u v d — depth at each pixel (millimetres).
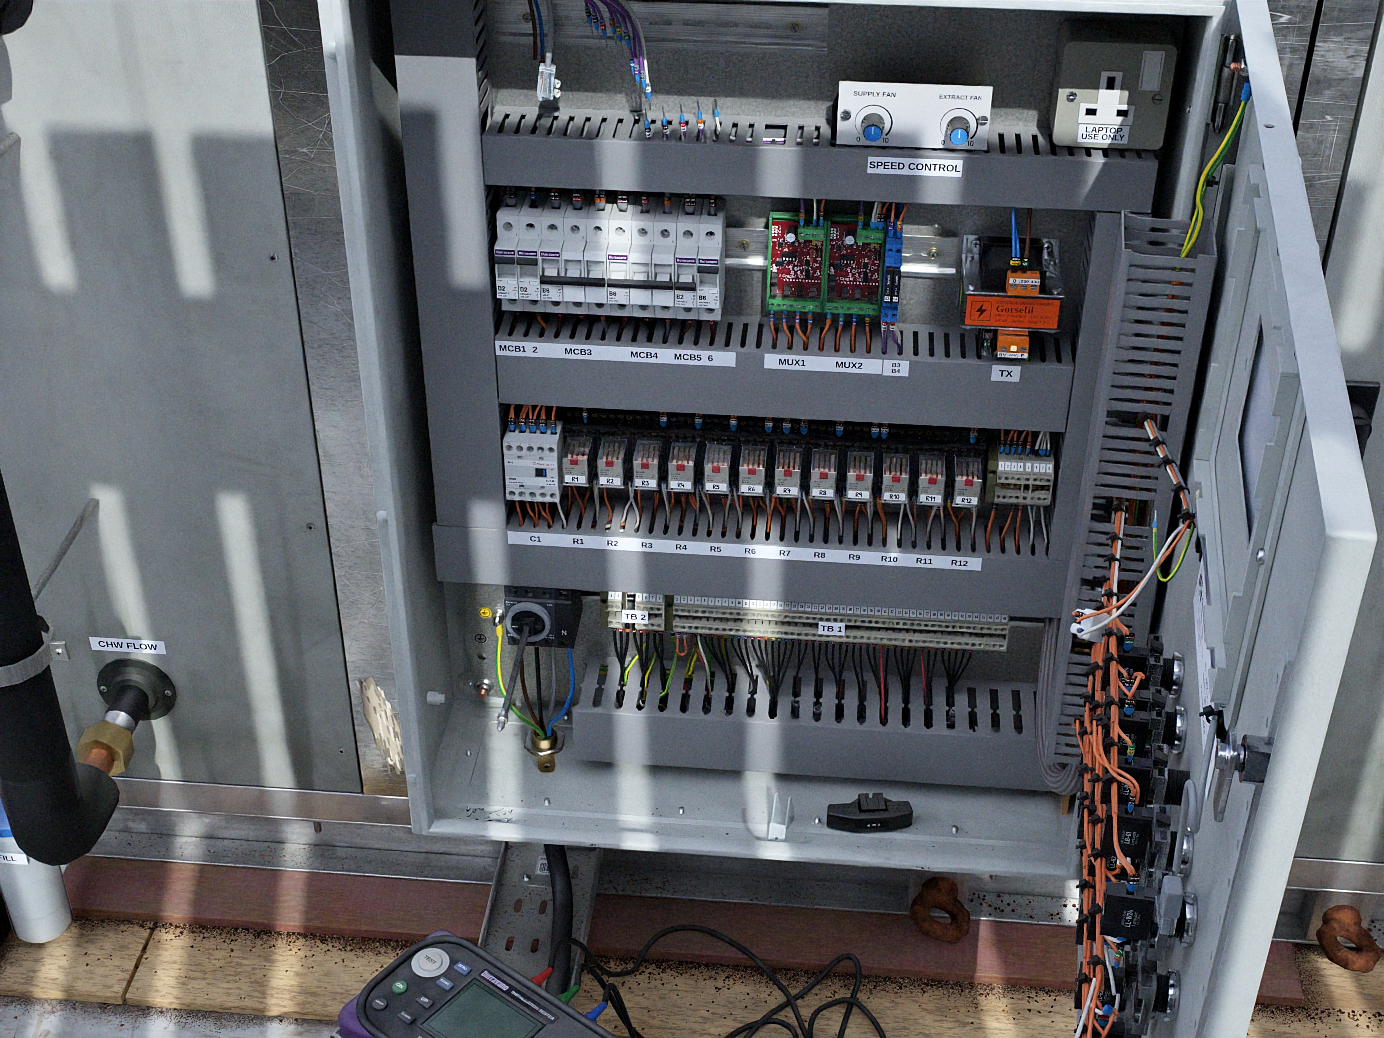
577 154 1392
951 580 1584
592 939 1910
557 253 1433
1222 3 1179
